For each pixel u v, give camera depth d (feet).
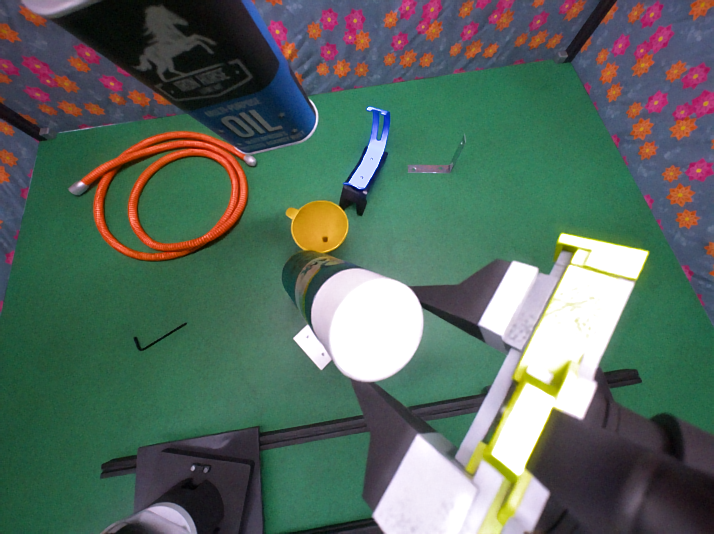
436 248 1.655
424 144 1.880
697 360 1.434
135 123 2.001
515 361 0.403
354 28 1.653
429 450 0.360
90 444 1.393
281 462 1.348
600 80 1.868
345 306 0.440
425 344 1.493
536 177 1.780
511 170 1.801
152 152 1.872
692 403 1.376
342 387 1.441
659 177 1.619
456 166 1.821
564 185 1.758
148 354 1.516
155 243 1.632
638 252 0.377
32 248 1.726
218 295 1.604
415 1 1.570
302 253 0.921
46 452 1.388
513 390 1.337
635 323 1.497
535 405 0.300
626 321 1.501
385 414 0.426
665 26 1.478
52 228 1.764
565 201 1.724
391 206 1.746
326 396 1.430
